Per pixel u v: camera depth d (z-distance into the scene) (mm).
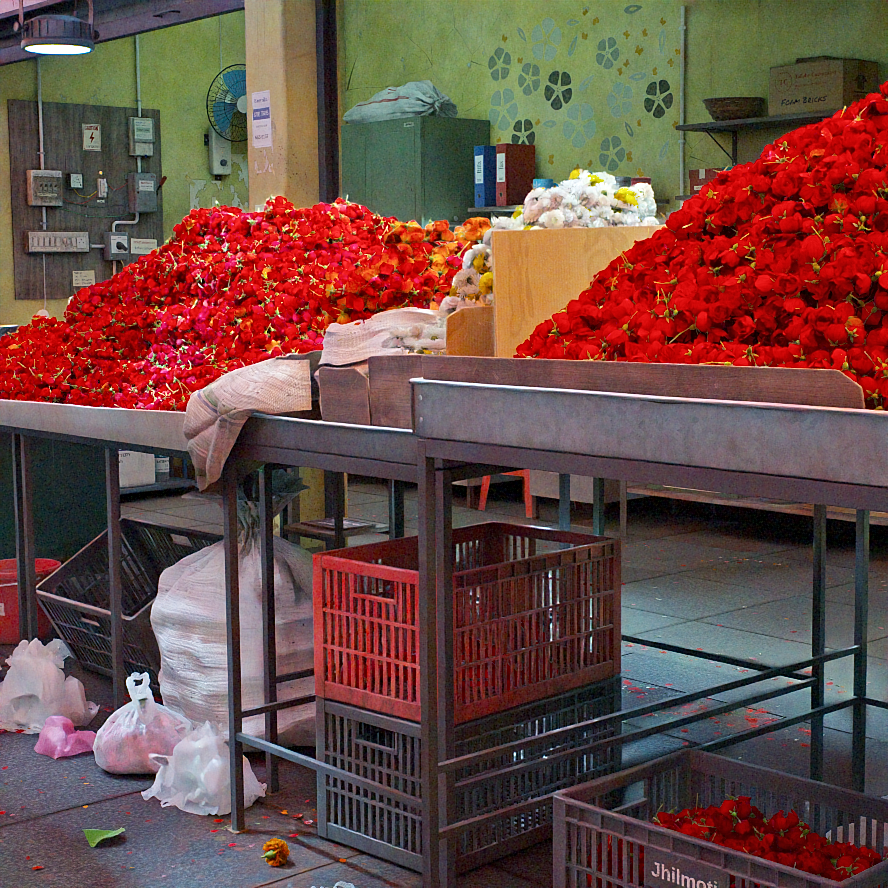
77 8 6599
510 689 3004
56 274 7773
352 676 3032
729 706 3190
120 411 3687
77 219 7827
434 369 2412
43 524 5306
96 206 7892
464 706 2905
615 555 3209
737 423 1987
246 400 2971
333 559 3037
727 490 2012
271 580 3374
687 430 2050
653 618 5116
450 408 2396
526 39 7786
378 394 2723
